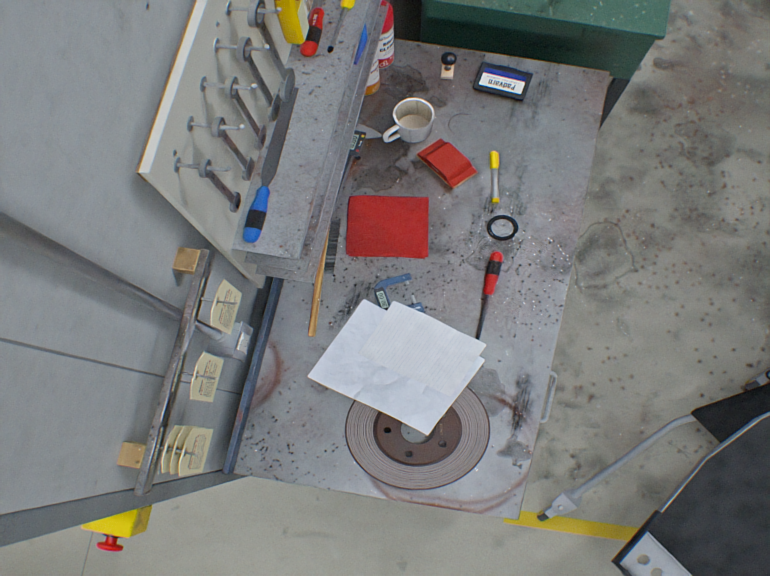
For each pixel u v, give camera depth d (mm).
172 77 977
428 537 2624
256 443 1818
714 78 2922
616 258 2796
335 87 1464
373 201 1911
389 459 1788
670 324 2753
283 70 1266
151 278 1148
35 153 749
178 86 978
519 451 1814
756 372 2722
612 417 2695
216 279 1490
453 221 1913
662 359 2731
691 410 2699
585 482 2593
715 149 2870
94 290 961
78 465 1026
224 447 1883
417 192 1926
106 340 1033
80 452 1024
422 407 1782
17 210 742
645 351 2736
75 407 979
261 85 1175
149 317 1177
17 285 774
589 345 2740
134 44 902
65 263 820
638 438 2682
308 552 2616
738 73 2926
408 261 1895
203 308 1449
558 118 1961
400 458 1765
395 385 1807
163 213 1134
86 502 1071
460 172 1909
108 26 828
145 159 958
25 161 735
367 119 1960
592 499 2646
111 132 903
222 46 1067
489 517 2636
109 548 1335
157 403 1305
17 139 711
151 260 1131
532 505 2643
